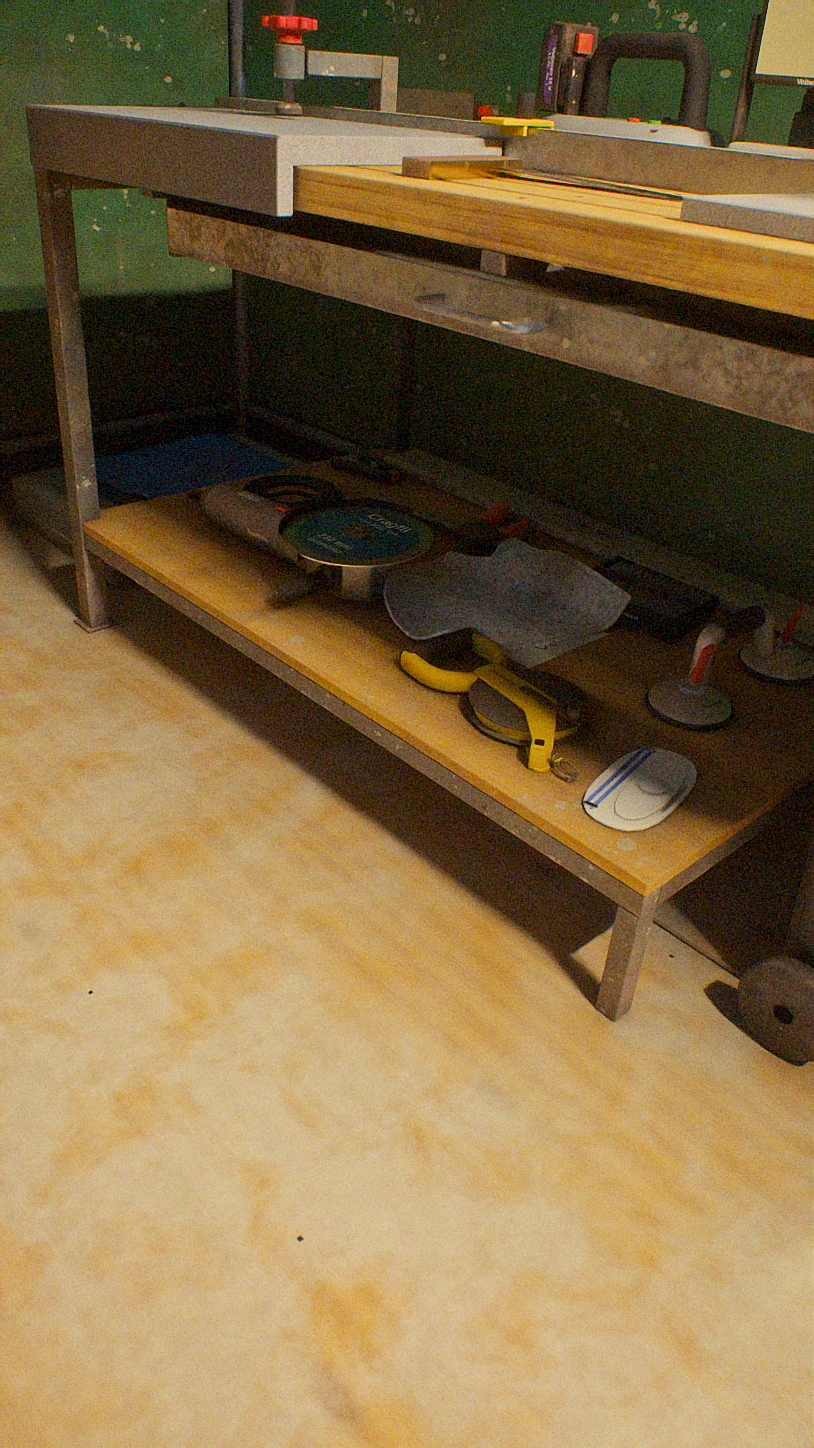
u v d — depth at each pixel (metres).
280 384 2.656
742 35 1.547
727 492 1.815
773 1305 0.926
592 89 1.498
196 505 1.926
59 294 1.625
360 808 1.520
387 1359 0.869
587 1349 0.885
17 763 1.564
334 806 1.521
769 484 1.752
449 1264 0.944
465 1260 0.948
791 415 0.812
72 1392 0.831
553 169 1.266
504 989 1.236
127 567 1.751
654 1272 0.948
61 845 1.410
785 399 0.811
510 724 1.289
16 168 2.167
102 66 2.191
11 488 2.524
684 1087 1.128
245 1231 0.960
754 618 1.428
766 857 1.477
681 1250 0.967
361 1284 0.923
